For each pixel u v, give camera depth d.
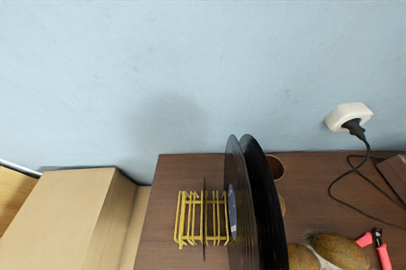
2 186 0.641
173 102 0.362
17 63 0.284
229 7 0.214
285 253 0.135
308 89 0.329
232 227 0.270
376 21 0.227
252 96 0.346
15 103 0.368
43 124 0.435
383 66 0.285
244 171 0.177
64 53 0.269
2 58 0.277
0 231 0.632
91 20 0.228
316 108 0.376
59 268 0.447
